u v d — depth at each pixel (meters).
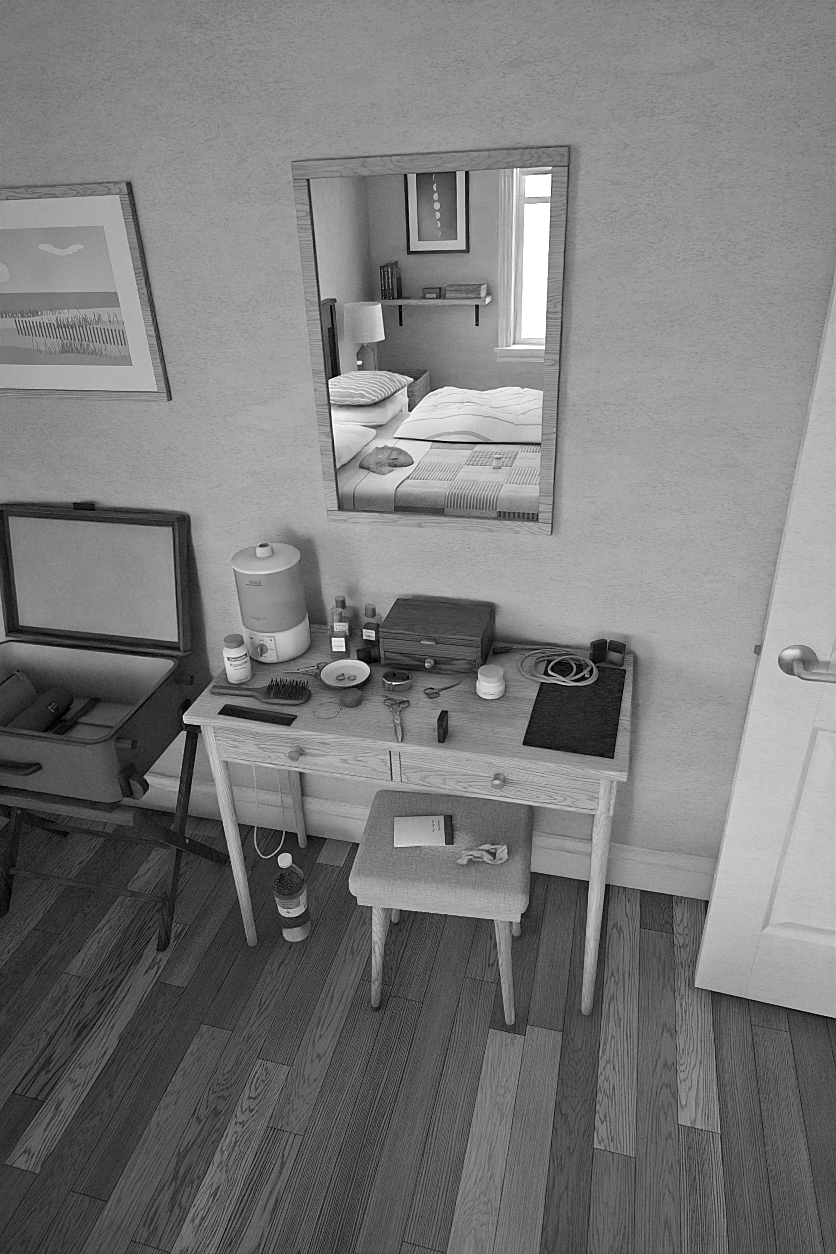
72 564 2.049
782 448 1.544
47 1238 1.504
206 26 1.446
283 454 1.824
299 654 1.859
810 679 1.370
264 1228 1.503
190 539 2.006
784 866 1.658
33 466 2.020
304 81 1.448
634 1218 1.492
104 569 2.027
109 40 1.498
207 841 2.400
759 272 1.411
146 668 2.035
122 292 1.721
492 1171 1.572
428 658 1.764
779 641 1.417
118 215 1.642
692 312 1.469
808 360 1.459
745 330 1.461
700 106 1.318
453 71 1.383
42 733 1.747
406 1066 1.766
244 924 2.024
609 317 1.509
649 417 1.579
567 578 1.793
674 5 1.264
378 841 1.751
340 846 2.359
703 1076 1.719
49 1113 1.708
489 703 1.674
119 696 2.110
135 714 1.814
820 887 1.651
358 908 2.155
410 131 1.444
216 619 2.110
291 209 1.561
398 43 1.383
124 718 1.784
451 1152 1.606
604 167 1.394
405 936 2.069
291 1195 1.550
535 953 2.007
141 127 1.558
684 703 1.872
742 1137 1.608
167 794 2.479
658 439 1.595
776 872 1.663
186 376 1.792
